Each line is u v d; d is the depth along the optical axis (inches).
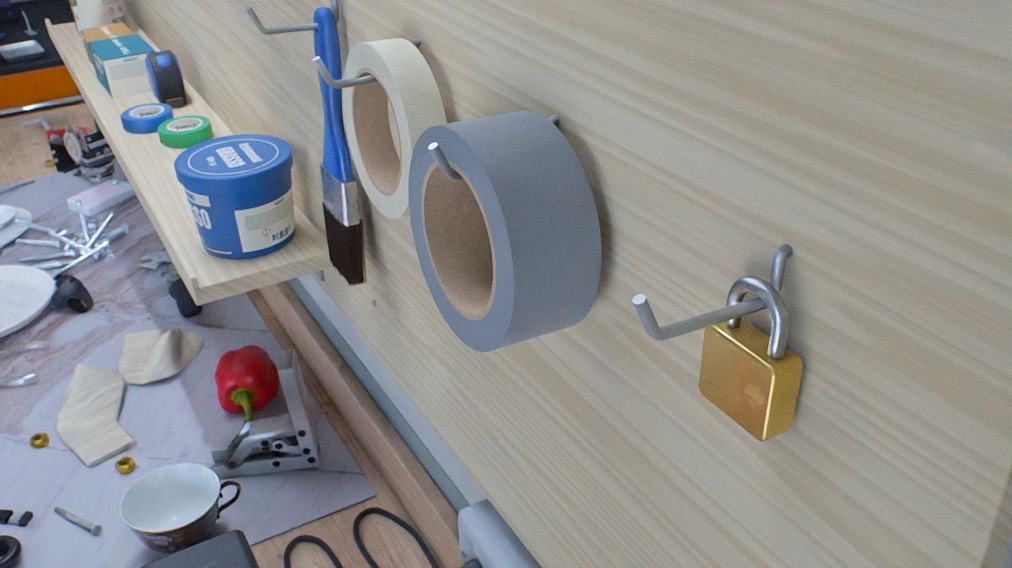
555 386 21.83
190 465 38.83
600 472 21.04
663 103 15.22
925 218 11.34
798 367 13.72
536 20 17.95
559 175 17.04
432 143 17.26
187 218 38.09
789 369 13.64
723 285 15.19
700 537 18.04
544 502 24.41
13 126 79.80
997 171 10.32
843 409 13.54
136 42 52.29
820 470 14.37
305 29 27.05
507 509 26.99
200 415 45.21
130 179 42.11
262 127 40.20
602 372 19.63
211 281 33.68
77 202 60.14
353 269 30.38
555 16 17.32
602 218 17.88
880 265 12.17
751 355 13.85
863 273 12.47
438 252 19.83
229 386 43.81
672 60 14.71
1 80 86.22
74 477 41.70
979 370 11.28
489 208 16.78
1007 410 11.09
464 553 30.48
